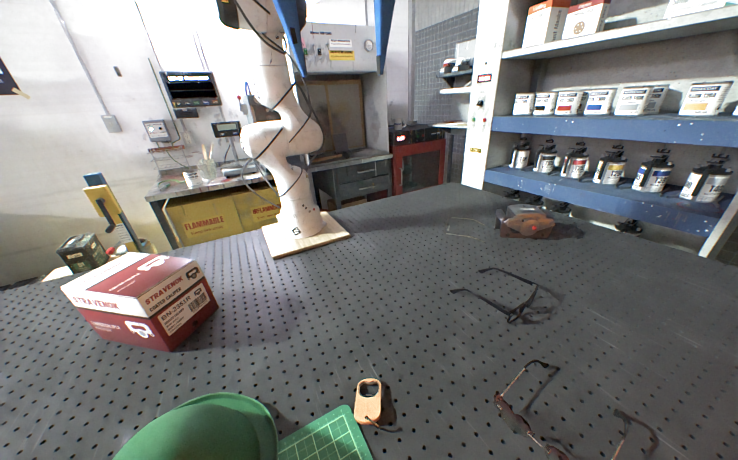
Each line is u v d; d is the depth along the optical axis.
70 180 1.865
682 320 0.529
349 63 1.894
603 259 0.731
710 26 0.974
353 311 0.614
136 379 0.484
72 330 0.607
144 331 0.513
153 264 0.561
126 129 1.910
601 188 1.341
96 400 0.452
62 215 1.913
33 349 0.563
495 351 0.491
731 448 0.342
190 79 1.910
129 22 1.724
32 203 1.815
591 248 0.786
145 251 1.638
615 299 0.592
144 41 1.790
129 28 1.734
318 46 1.754
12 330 0.618
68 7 1.581
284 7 0.275
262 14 0.595
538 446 0.356
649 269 0.680
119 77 1.795
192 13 1.841
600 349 0.482
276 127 0.776
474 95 1.717
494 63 1.544
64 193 1.875
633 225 1.367
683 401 0.396
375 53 1.959
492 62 1.552
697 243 1.313
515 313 0.573
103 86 1.774
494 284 0.663
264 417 0.407
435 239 0.891
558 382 0.433
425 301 0.623
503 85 1.596
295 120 0.781
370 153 2.308
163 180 1.923
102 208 1.363
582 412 0.391
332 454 0.360
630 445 0.351
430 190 1.361
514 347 0.497
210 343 0.551
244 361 0.504
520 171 1.715
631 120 1.112
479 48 1.597
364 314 0.597
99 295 0.486
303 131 0.802
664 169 1.186
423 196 1.285
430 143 2.492
